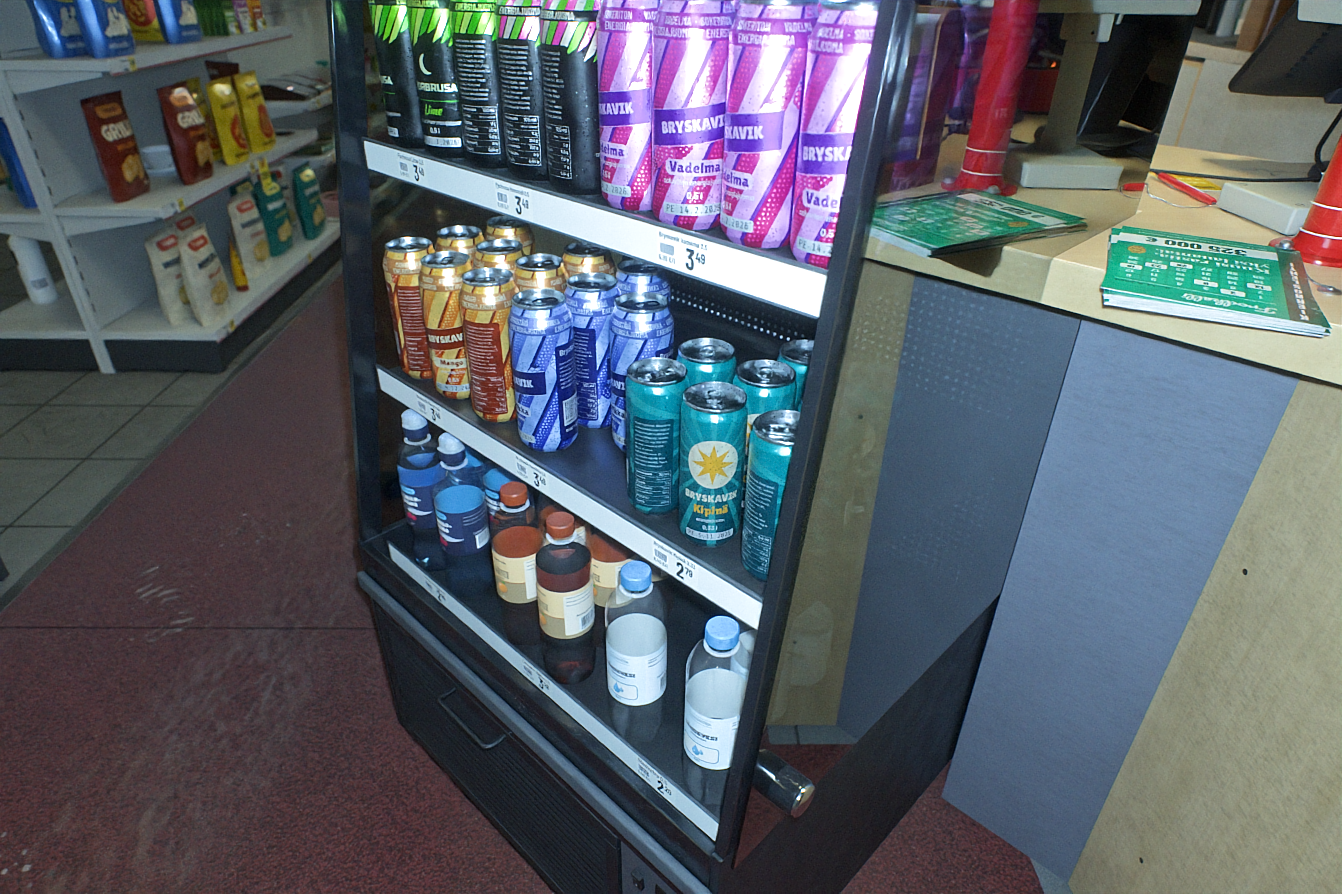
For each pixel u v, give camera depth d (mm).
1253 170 1094
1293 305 631
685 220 655
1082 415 933
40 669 1532
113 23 2184
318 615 1666
